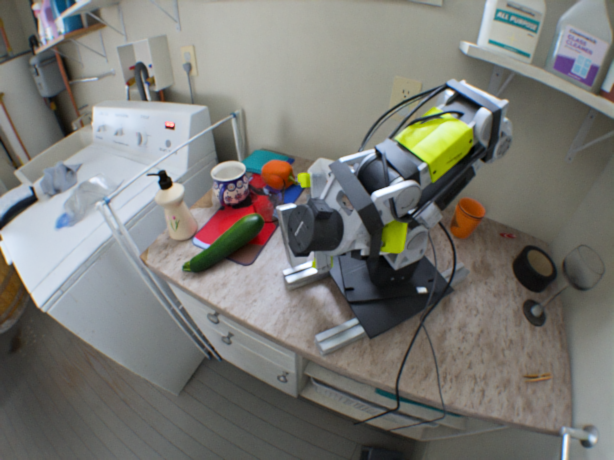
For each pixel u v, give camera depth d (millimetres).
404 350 417
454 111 276
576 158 433
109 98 1093
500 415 314
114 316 612
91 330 540
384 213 288
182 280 508
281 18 562
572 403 300
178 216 537
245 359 864
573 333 388
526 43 279
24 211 598
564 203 514
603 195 395
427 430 834
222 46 682
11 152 1348
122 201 628
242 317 459
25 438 681
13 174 1421
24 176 879
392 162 287
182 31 688
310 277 501
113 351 626
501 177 580
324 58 599
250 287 505
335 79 627
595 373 279
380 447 913
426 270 485
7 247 486
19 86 970
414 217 342
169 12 649
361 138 712
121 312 635
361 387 720
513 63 283
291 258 384
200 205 675
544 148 471
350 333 412
